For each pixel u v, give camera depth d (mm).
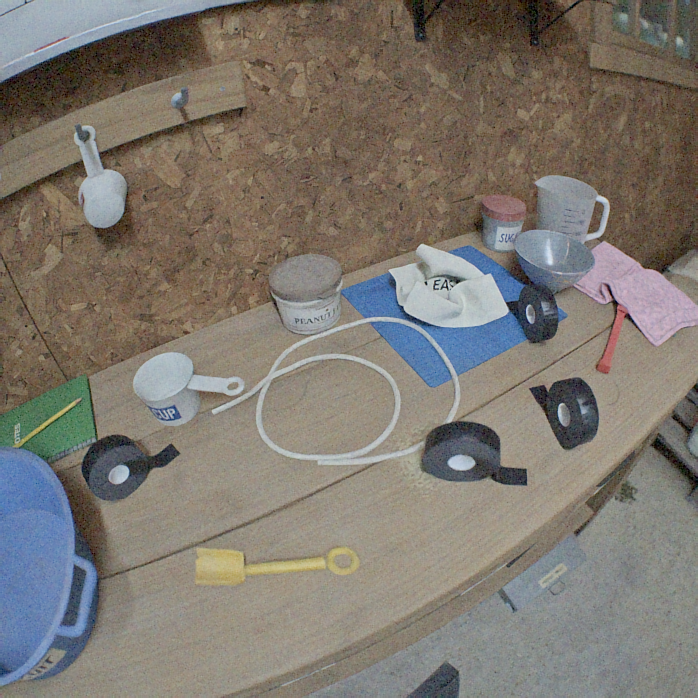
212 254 665
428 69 636
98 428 575
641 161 1097
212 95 499
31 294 533
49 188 467
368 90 617
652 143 1076
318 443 545
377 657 839
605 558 1082
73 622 310
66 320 590
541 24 657
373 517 466
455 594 659
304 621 380
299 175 658
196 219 617
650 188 1215
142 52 426
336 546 443
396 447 534
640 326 647
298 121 600
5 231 459
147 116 472
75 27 345
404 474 505
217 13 438
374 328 695
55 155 432
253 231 678
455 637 985
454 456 455
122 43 403
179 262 643
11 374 576
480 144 785
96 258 565
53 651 272
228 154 581
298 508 480
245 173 612
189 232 623
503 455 511
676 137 1135
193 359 671
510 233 805
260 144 595
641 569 1024
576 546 1079
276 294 647
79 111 417
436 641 982
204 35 452
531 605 1021
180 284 666
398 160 725
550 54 714
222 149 572
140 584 405
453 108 707
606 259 804
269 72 530
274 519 470
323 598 399
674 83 934
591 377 588
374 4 522
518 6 612
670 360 596
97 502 483
